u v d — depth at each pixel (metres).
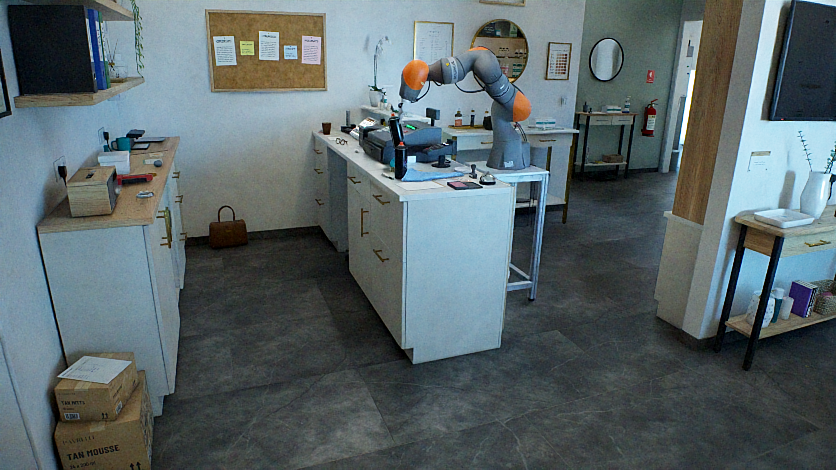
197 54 3.850
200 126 4.011
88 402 1.788
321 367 2.640
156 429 2.151
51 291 1.927
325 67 4.197
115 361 1.934
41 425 1.706
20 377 1.551
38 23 1.749
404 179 2.619
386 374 2.597
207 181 4.154
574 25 4.916
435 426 2.235
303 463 2.005
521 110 3.028
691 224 2.941
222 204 4.251
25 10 1.722
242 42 3.924
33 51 1.768
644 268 4.008
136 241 1.988
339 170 3.986
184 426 2.178
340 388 2.476
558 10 4.808
